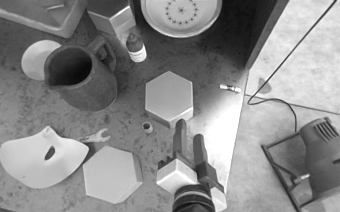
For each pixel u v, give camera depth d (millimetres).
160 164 478
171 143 690
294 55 1668
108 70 655
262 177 1482
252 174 1489
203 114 707
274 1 500
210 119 702
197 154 572
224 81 729
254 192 1463
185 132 557
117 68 755
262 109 1585
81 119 720
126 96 731
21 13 815
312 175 1225
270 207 1440
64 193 670
